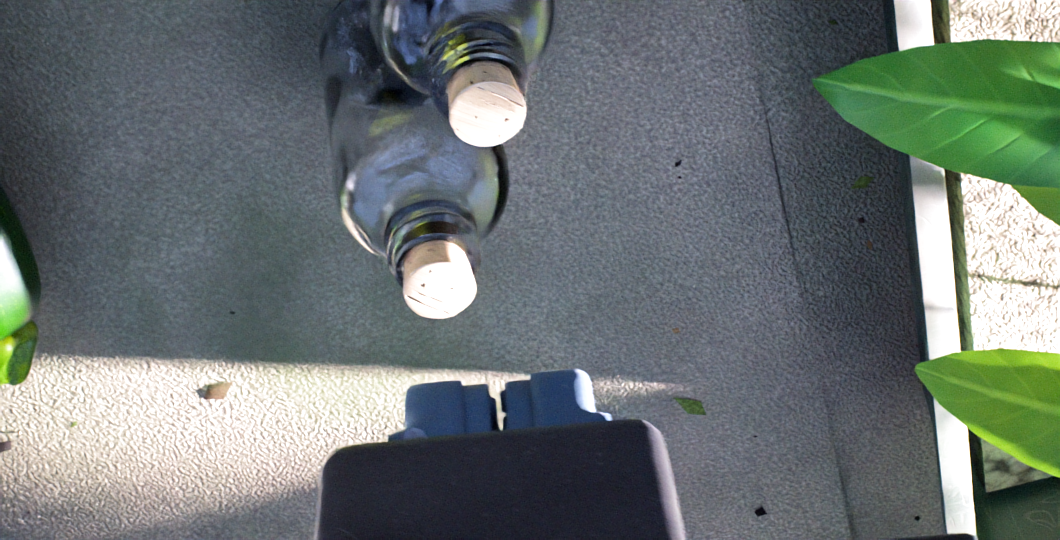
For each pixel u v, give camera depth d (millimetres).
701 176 531
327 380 556
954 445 515
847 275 556
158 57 483
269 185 512
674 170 529
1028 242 496
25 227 509
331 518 168
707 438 589
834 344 572
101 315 530
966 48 385
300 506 586
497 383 566
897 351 578
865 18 505
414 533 164
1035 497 555
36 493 567
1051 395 460
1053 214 412
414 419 237
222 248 523
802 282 555
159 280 526
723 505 608
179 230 517
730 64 509
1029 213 490
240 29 481
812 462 600
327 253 529
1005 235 494
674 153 525
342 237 526
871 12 504
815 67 512
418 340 552
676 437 587
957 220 497
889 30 489
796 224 542
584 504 166
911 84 390
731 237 545
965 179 480
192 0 474
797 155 528
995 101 393
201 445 565
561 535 162
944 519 535
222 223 518
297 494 583
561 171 524
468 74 381
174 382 549
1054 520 549
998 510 555
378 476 173
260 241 523
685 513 609
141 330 536
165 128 497
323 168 512
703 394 578
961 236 497
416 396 242
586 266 544
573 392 239
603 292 551
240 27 481
